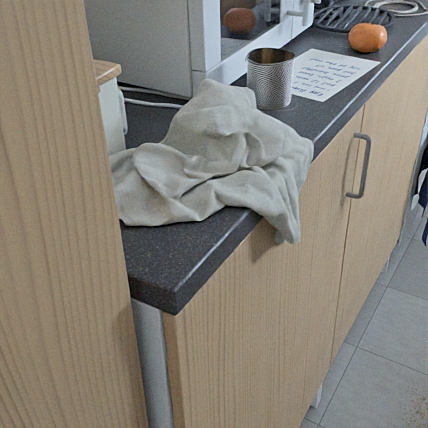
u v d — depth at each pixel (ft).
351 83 3.321
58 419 1.772
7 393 1.536
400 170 5.070
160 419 2.415
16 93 1.282
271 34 3.539
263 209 2.324
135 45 3.132
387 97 3.861
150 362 2.227
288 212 2.528
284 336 3.306
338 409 5.023
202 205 2.262
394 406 5.043
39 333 1.577
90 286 1.718
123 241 2.150
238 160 2.470
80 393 1.836
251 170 2.477
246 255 2.438
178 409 2.309
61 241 1.546
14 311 1.468
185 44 2.958
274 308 2.994
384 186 4.656
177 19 2.907
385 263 6.375
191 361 2.236
